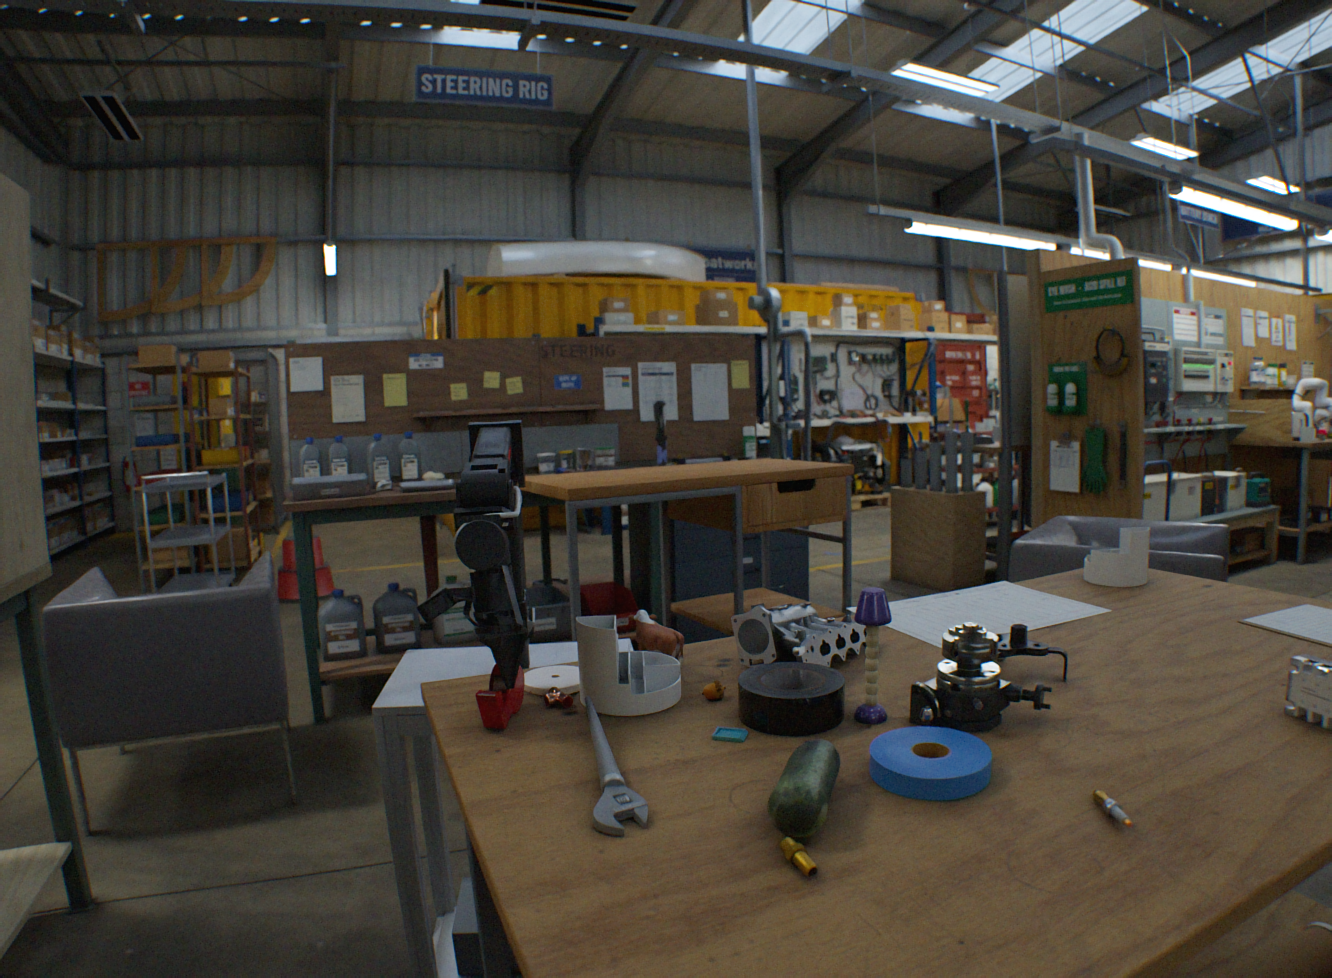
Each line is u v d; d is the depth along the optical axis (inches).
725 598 115.26
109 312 330.73
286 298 369.81
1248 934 45.09
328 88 305.98
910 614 55.39
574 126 396.47
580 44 328.85
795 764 28.68
